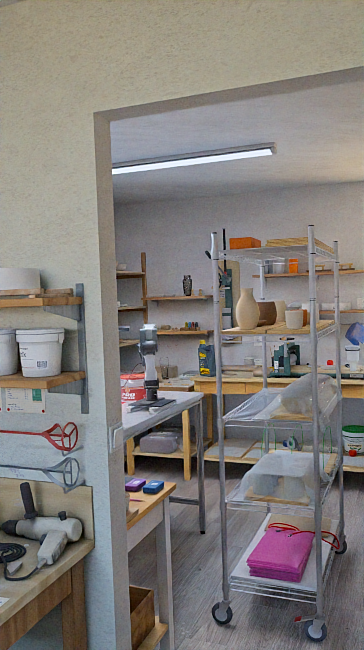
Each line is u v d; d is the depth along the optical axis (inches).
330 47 55.25
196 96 61.00
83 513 68.10
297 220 194.85
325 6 55.19
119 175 165.06
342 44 54.83
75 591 66.23
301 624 103.27
